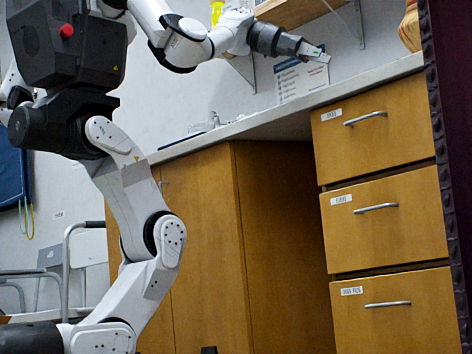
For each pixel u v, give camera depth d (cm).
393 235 238.8
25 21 263.1
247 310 287.2
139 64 453.6
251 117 281.7
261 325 289.0
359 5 335.0
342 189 253.6
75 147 261.0
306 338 298.3
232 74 394.9
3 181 557.0
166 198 321.9
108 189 272.4
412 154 234.1
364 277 247.3
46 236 530.1
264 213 297.2
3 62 577.8
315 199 310.5
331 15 347.5
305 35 358.7
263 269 293.2
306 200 308.2
